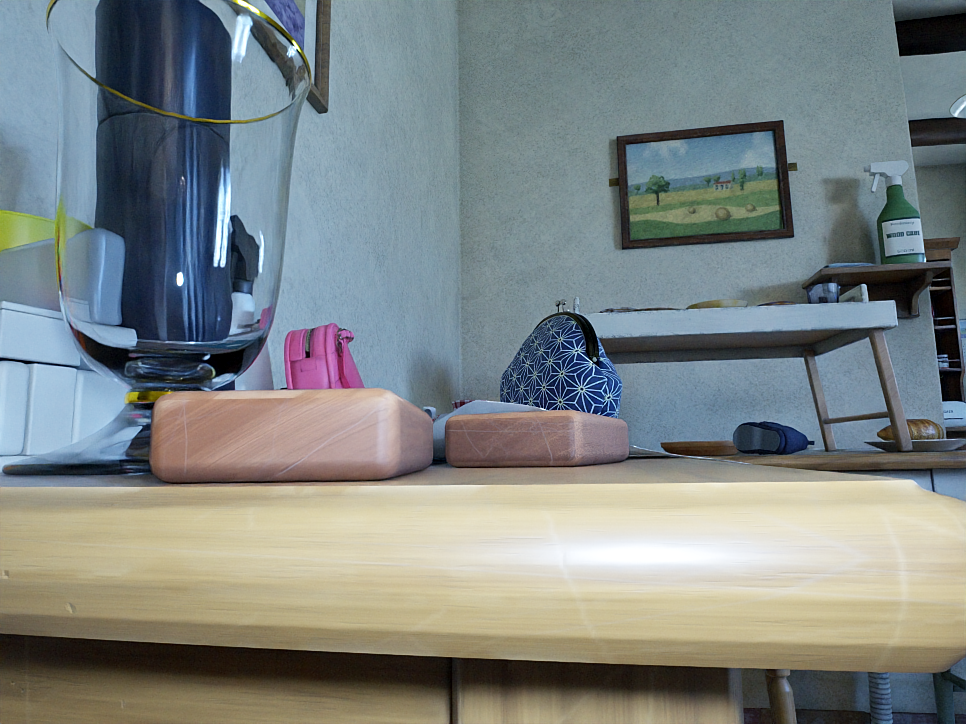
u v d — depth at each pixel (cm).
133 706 12.4
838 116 170.0
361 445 10.9
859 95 169.7
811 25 174.6
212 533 8.9
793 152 170.9
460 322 181.6
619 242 176.4
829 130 169.9
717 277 170.2
